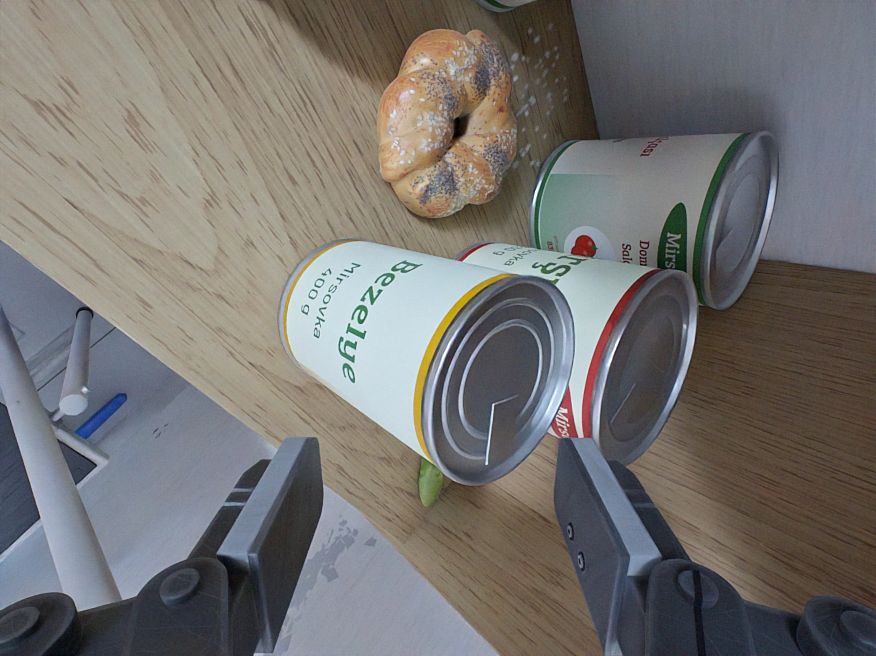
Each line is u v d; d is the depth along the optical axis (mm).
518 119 281
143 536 659
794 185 297
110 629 64
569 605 248
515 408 164
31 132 140
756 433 267
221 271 188
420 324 141
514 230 306
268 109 184
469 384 146
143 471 771
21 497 424
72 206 151
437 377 129
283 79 185
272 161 190
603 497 84
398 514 300
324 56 193
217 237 183
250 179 186
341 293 176
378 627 429
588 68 330
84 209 154
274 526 79
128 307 169
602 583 79
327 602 468
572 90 309
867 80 237
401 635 415
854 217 288
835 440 247
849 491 230
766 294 326
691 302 237
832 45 236
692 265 242
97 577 253
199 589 64
